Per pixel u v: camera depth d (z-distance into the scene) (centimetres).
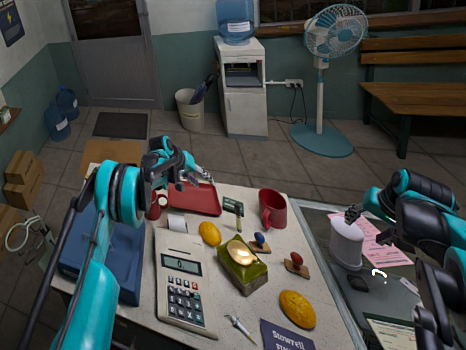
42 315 141.8
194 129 238.3
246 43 196.4
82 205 46.1
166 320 69.9
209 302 70.7
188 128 241.5
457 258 27.9
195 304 70.5
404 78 187.6
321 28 172.1
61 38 299.2
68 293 82.1
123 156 232.1
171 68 257.6
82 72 304.7
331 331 62.4
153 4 242.2
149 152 79.4
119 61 280.7
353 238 68.3
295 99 221.9
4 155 216.7
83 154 246.1
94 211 97.8
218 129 235.1
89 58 294.9
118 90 294.7
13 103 236.5
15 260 171.9
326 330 62.7
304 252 77.3
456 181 153.4
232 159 203.1
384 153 179.0
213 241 83.7
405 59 178.2
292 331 63.8
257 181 182.1
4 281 161.8
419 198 48.7
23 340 32.7
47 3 289.8
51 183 223.8
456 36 164.3
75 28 288.7
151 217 95.8
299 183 174.0
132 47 268.4
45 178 230.6
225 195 98.6
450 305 27.2
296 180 176.3
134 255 81.1
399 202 48.5
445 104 159.6
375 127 199.1
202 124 237.8
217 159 206.4
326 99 212.4
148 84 276.3
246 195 96.8
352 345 59.8
